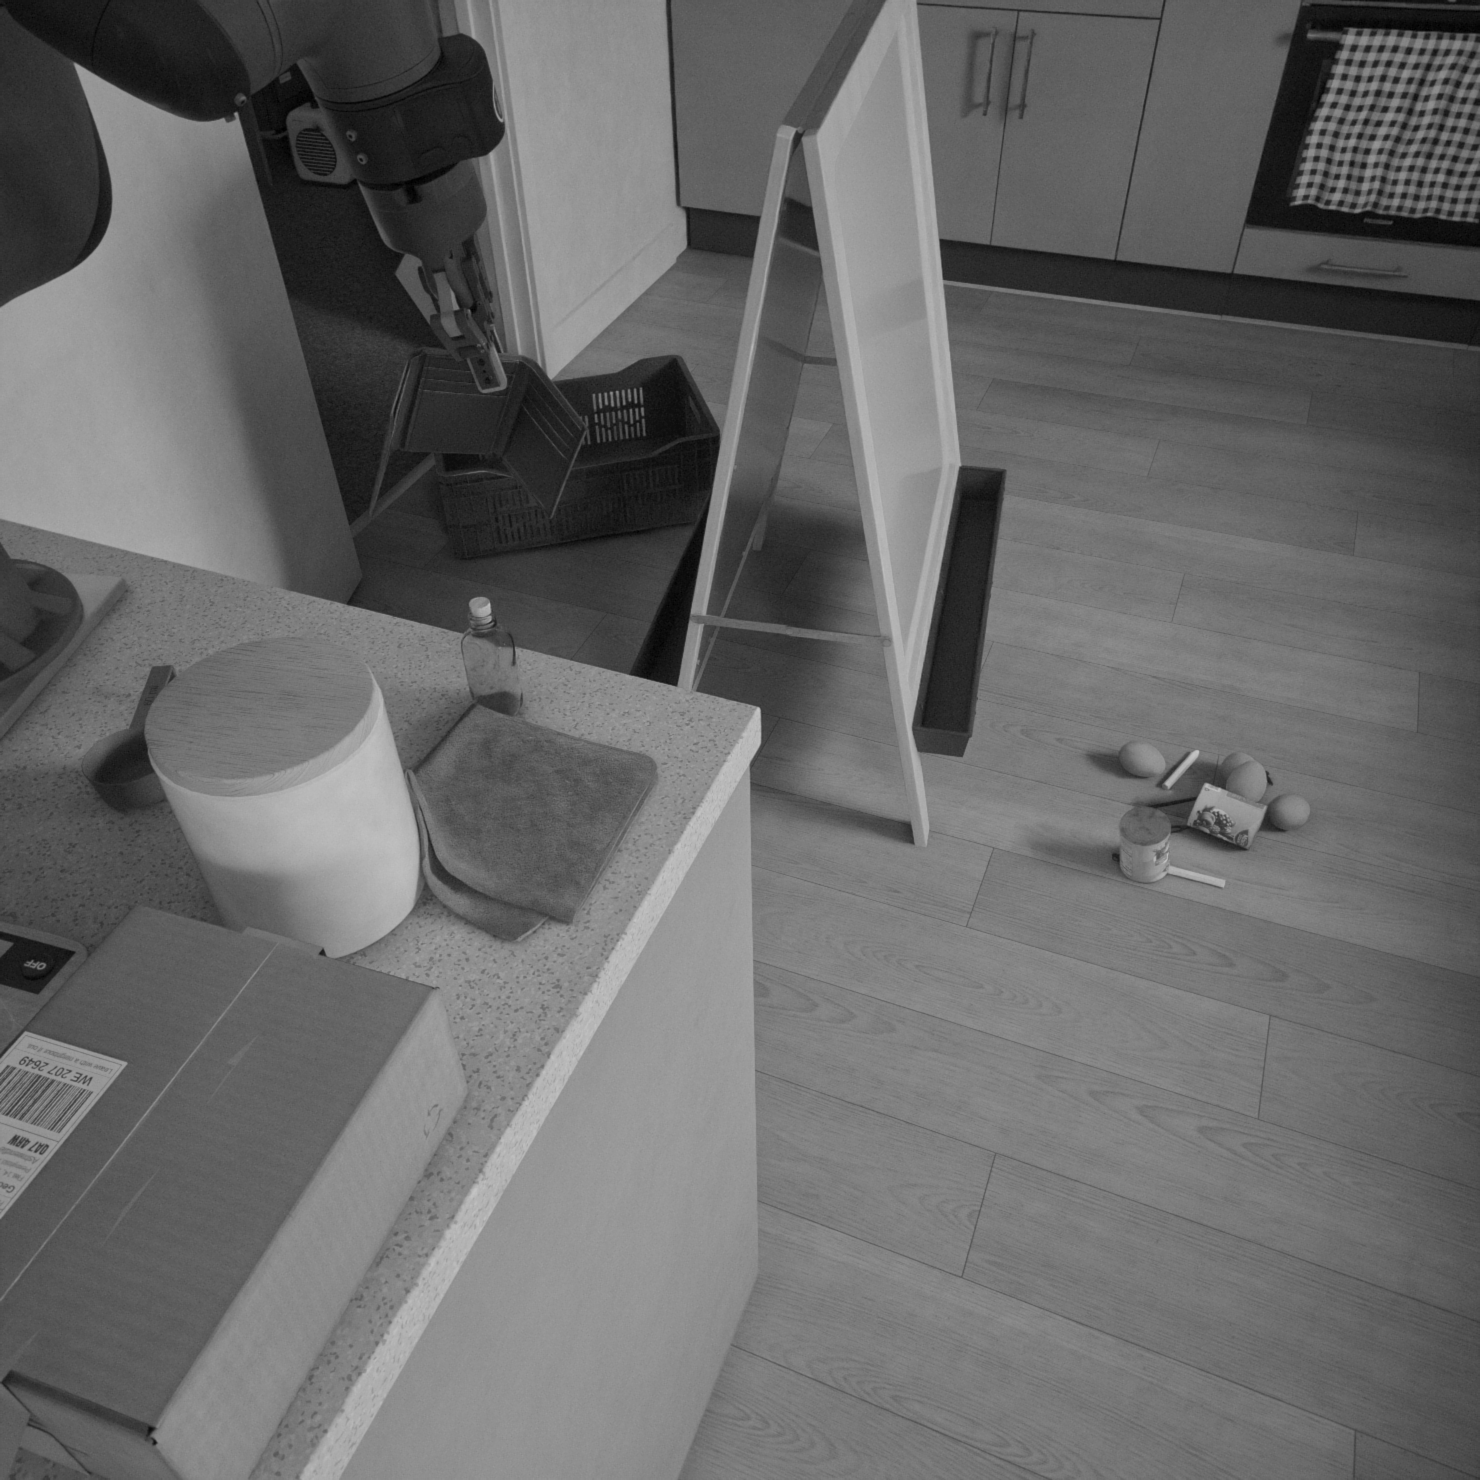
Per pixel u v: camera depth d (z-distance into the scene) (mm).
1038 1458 1443
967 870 2084
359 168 821
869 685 2435
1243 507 2853
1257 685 2406
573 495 2746
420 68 782
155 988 687
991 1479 1429
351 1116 628
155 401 1928
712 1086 1157
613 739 980
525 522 2760
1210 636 2518
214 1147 616
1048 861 2094
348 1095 636
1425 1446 1448
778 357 1972
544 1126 789
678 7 3510
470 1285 741
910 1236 1632
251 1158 612
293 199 4396
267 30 688
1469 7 2882
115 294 1817
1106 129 3296
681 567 2343
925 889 2056
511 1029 787
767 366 1845
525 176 3048
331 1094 636
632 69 3442
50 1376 542
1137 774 2216
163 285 1932
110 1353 548
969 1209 1657
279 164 4653
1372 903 2015
